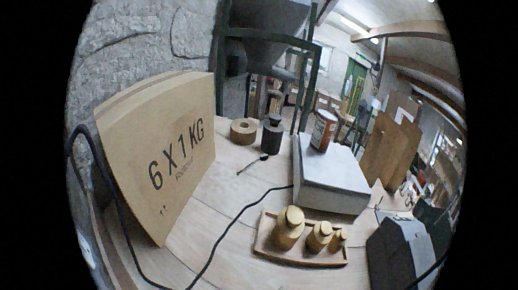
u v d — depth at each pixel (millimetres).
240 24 676
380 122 398
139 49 220
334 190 320
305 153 398
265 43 744
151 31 240
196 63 563
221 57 657
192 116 272
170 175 217
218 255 219
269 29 664
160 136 178
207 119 347
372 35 1877
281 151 561
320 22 2987
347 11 1916
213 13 546
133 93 148
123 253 97
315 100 4072
